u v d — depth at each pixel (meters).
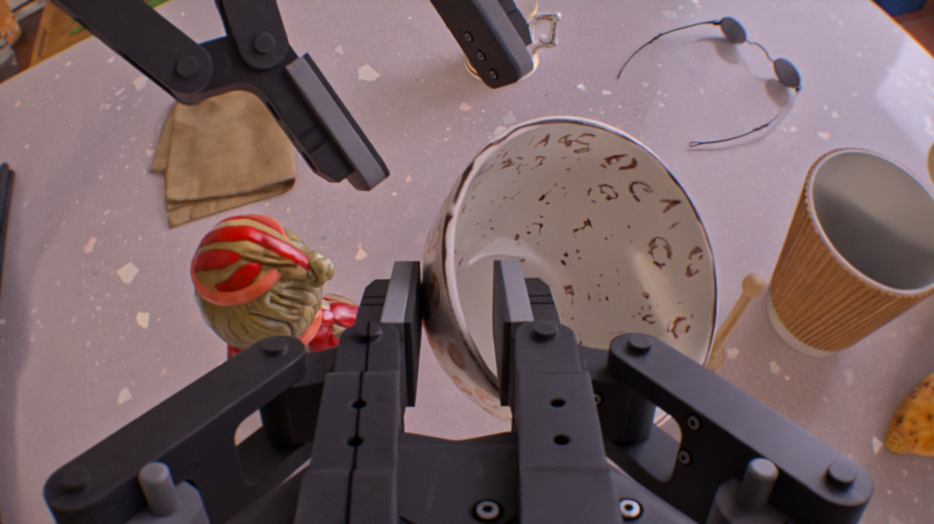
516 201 0.203
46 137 0.555
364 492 0.071
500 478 0.085
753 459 0.085
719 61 0.511
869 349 0.354
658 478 0.108
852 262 0.362
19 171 0.533
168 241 0.458
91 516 0.075
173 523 0.082
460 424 0.362
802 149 0.449
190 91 0.128
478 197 0.190
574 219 0.207
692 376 0.105
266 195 0.469
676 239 0.184
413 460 0.089
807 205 0.291
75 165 0.523
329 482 0.072
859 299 0.274
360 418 0.089
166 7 0.656
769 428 0.089
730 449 0.090
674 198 0.178
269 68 0.135
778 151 0.450
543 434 0.084
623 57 0.521
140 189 0.493
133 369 0.400
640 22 0.547
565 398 0.092
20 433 0.379
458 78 0.522
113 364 0.404
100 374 0.400
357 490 0.071
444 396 0.372
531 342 0.118
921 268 0.293
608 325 0.207
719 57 0.514
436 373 0.381
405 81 0.526
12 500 0.351
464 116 0.496
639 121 0.477
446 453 0.090
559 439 0.085
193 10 0.641
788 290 0.335
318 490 0.071
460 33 0.168
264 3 0.131
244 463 0.113
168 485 0.083
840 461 0.078
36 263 0.463
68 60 0.630
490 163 0.166
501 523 0.076
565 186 0.198
